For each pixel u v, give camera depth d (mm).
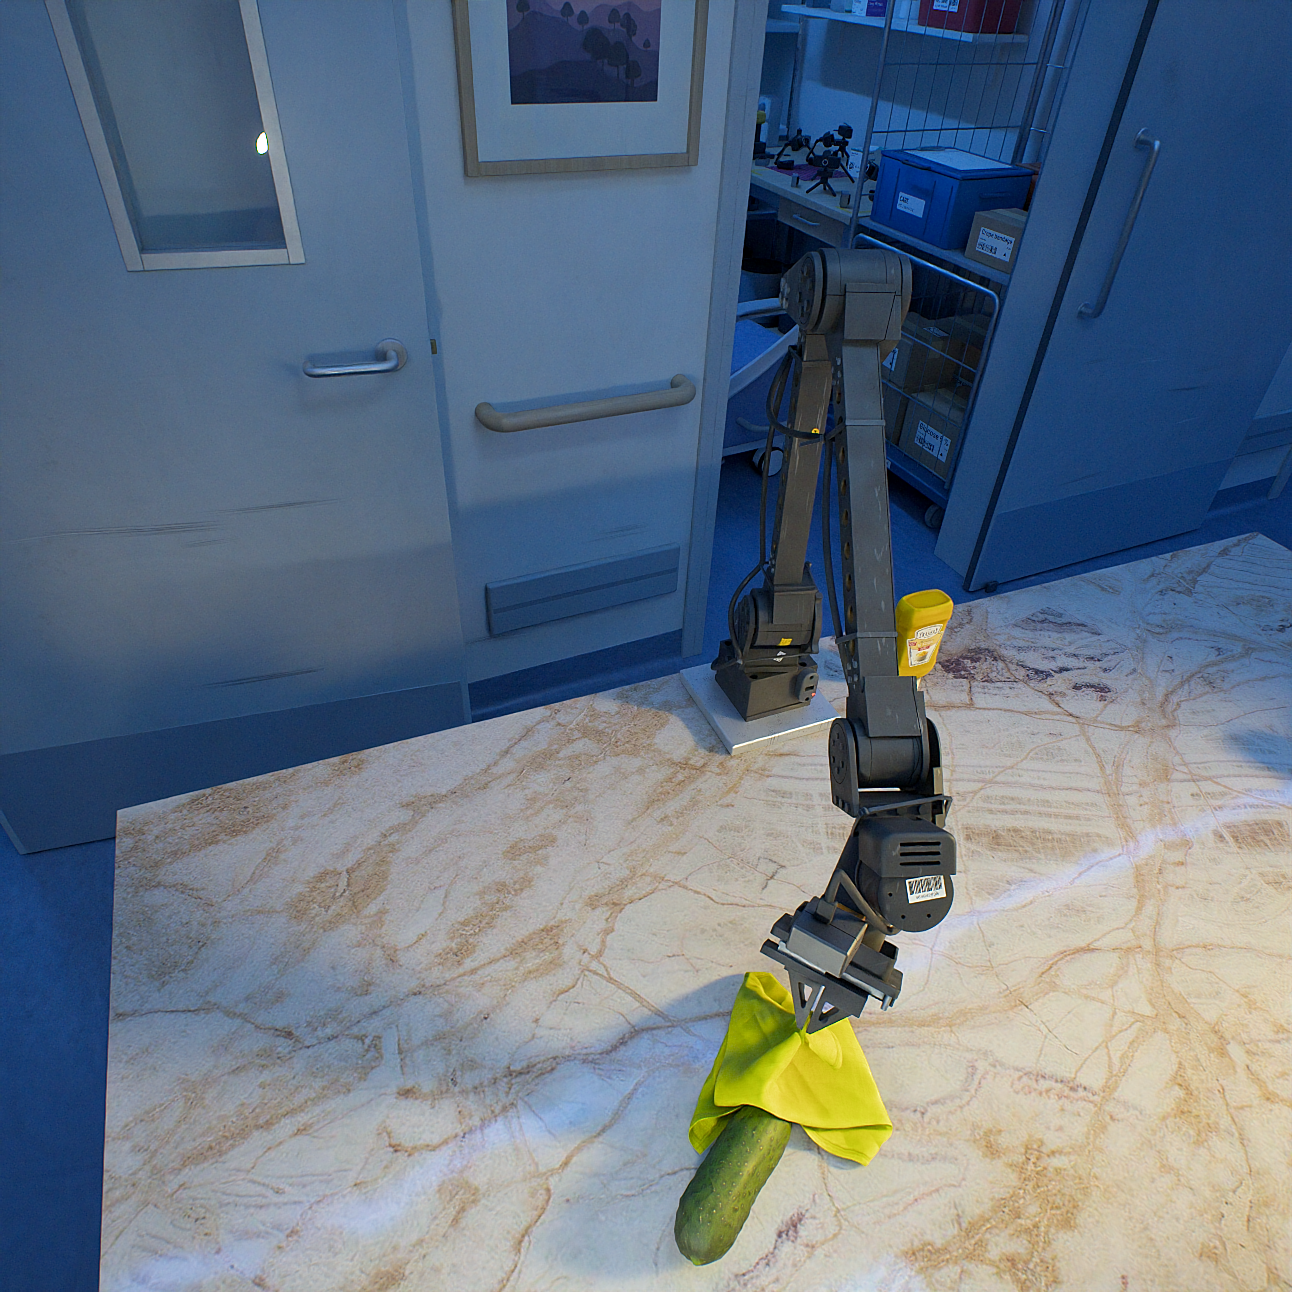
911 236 2975
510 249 1727
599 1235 701
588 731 1138
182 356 1448
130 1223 693
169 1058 794
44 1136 1524
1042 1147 766
